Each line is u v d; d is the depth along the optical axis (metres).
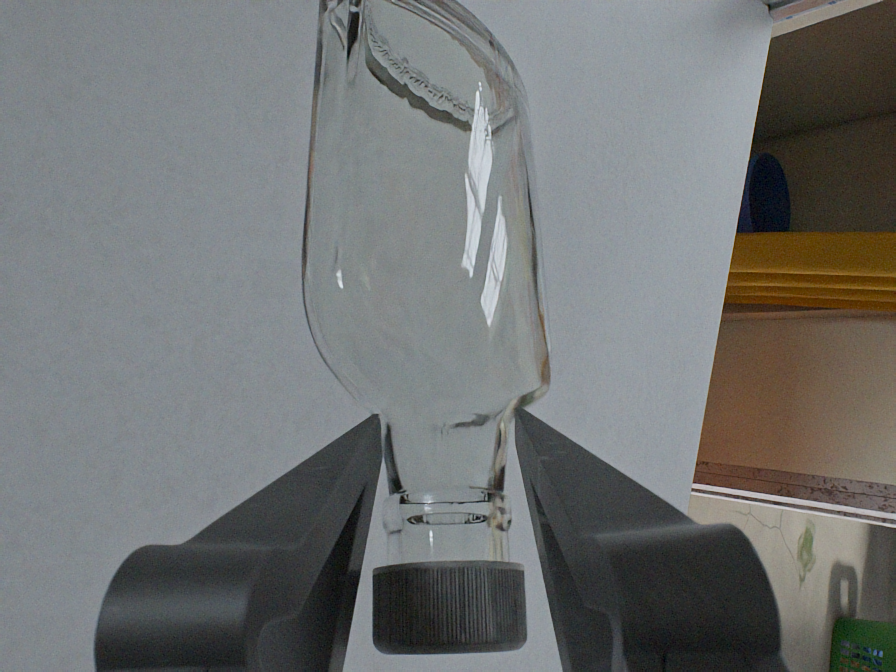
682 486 0.573
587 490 0.117
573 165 0.476
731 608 0.084
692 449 0.586
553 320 0.458
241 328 0.304
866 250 1.476
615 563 0.087
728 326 1.989
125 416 0.270
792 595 2.647
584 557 0.100
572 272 0.473
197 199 0.291
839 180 1.874
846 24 1.643
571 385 0.470
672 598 0.084
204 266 0.293
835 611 2.967
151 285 0.277
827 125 1.974
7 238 0.244
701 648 0.084
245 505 0.118
